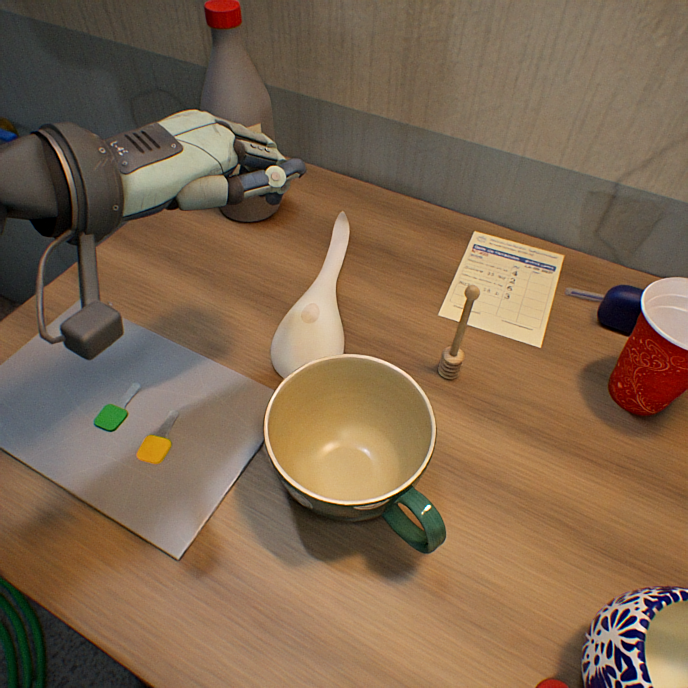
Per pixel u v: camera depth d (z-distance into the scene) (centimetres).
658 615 35.1
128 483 42.4
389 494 33.6
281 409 39.9
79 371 49.3
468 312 43.6
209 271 58.5
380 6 54.0
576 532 40.8
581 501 42.4
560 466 44.3
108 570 38.6
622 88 48.6
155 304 55.3
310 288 53.3
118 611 36.9
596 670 30.6
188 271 58.5
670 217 54.4
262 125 55.6
